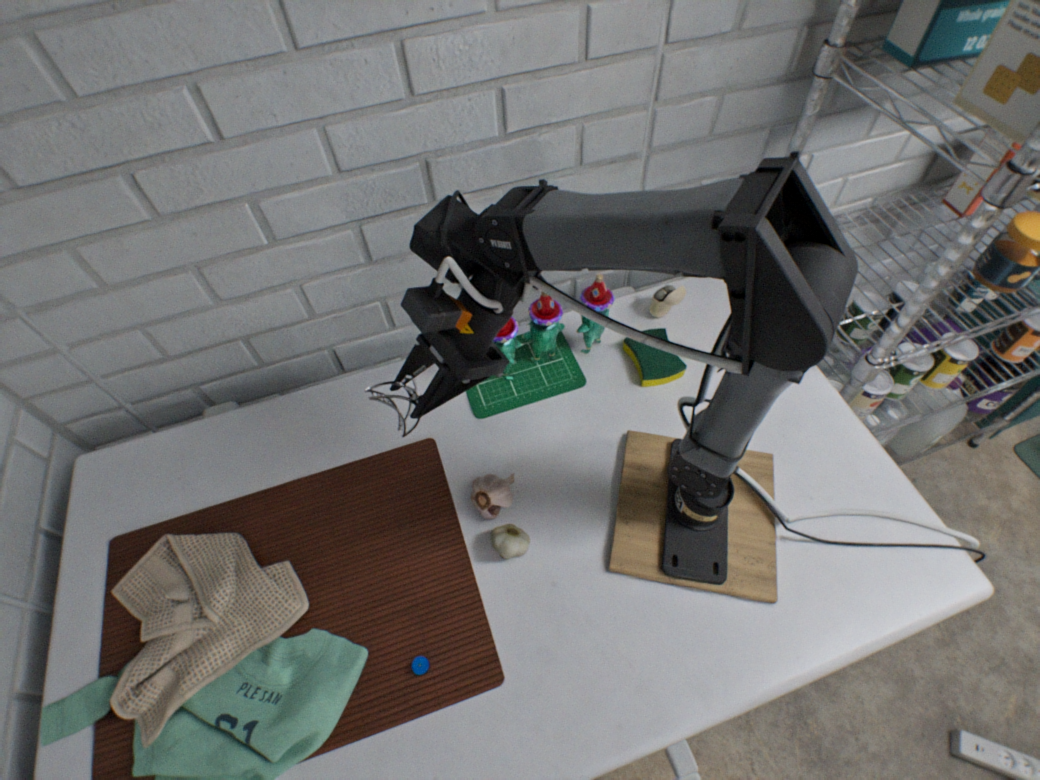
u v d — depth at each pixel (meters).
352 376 0.859
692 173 0.906
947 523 1.538
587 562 0.678
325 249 0.785
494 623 0.641
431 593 0.659
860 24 0.784
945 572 0.651
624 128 0.795
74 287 0.698
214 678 0.599
